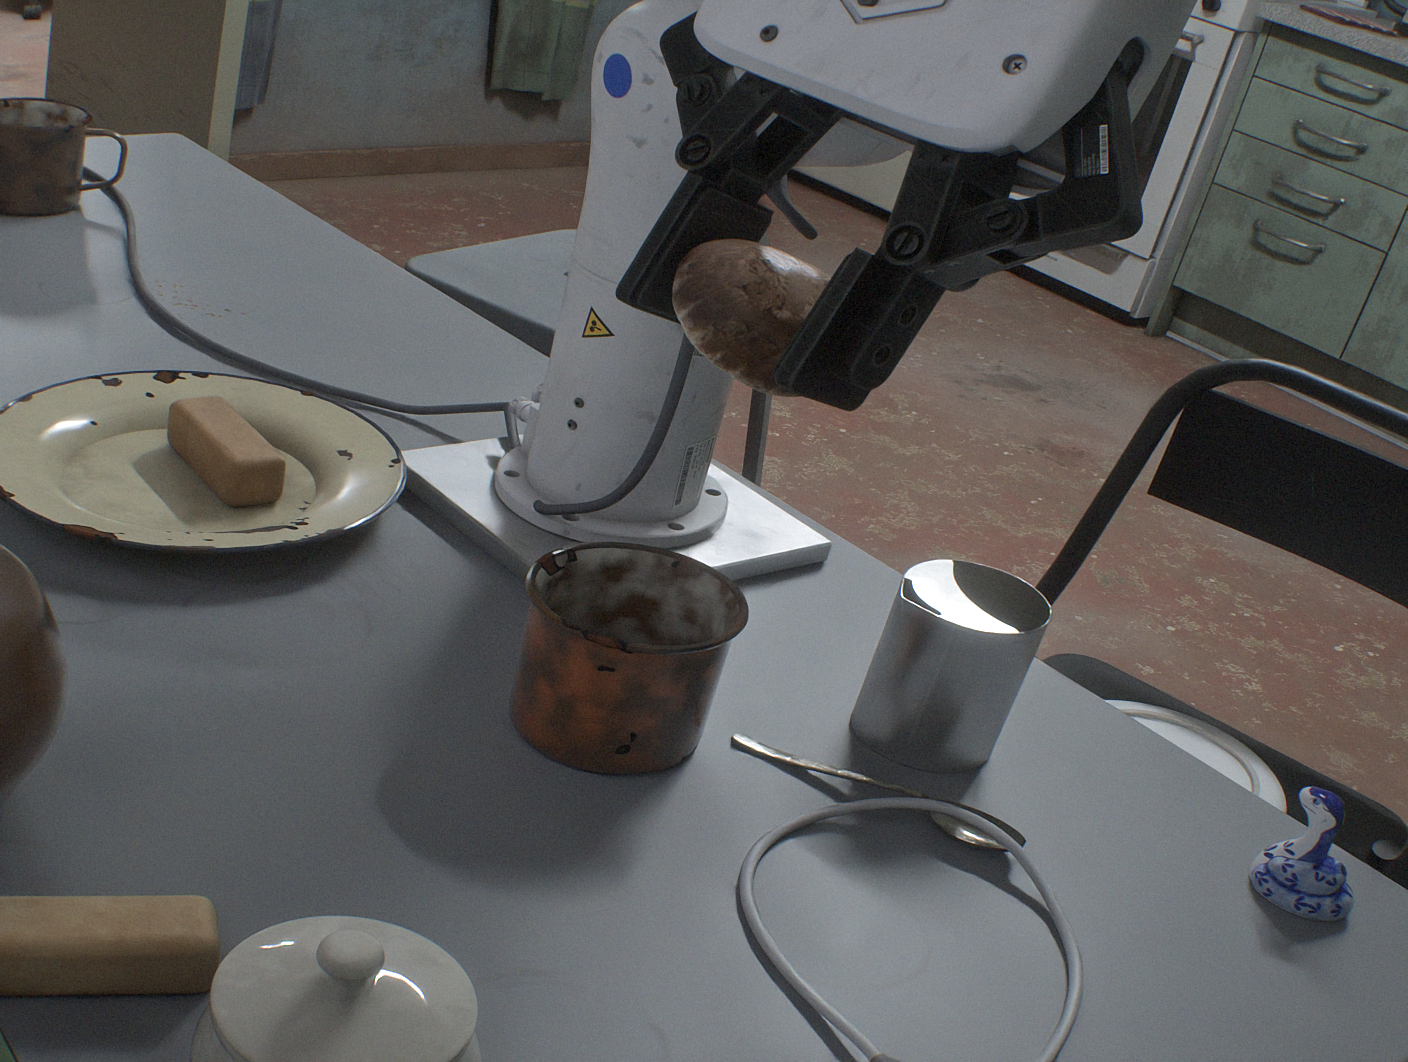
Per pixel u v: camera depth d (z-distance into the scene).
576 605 0.754
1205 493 1.405
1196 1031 0.633
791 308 0.395
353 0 3.504
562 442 0.869
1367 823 1.307
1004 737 0.806
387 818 0.663
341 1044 0.460
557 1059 0.562
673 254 0.410
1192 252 3.671
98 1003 0.540
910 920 0.667
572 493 0.878
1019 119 0.348
